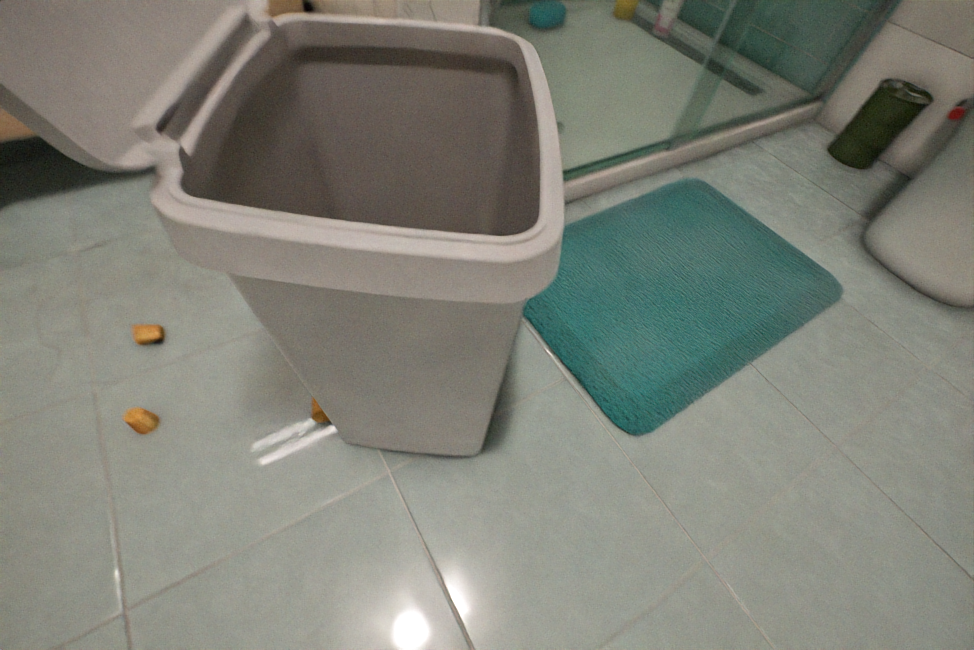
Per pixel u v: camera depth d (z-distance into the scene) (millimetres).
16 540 474
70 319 636
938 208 769
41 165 814
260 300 293
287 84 381
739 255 848
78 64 210
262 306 299
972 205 722
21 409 555
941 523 594
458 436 502
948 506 609
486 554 514
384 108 436
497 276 237
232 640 444
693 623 495
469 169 500
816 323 786
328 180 483
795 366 724
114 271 692
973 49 944
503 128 453
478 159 490
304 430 577
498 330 307
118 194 791
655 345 700
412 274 236
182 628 446
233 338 645
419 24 378
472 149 480
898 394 714
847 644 499
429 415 447
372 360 349
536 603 491
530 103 339
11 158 817
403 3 442
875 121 1033
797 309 779
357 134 454
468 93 431
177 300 673
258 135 344
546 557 519
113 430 552
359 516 524
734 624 499
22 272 674
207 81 284
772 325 751
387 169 492
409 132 460
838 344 763
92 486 512
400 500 539
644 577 517
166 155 234
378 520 523
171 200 226
